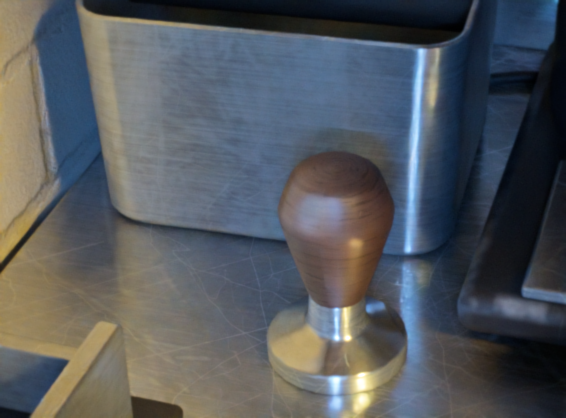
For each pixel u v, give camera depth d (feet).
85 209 2.192
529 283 1.807
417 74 1.866
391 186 1.981
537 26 2.567
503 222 1.959
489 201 2.180
